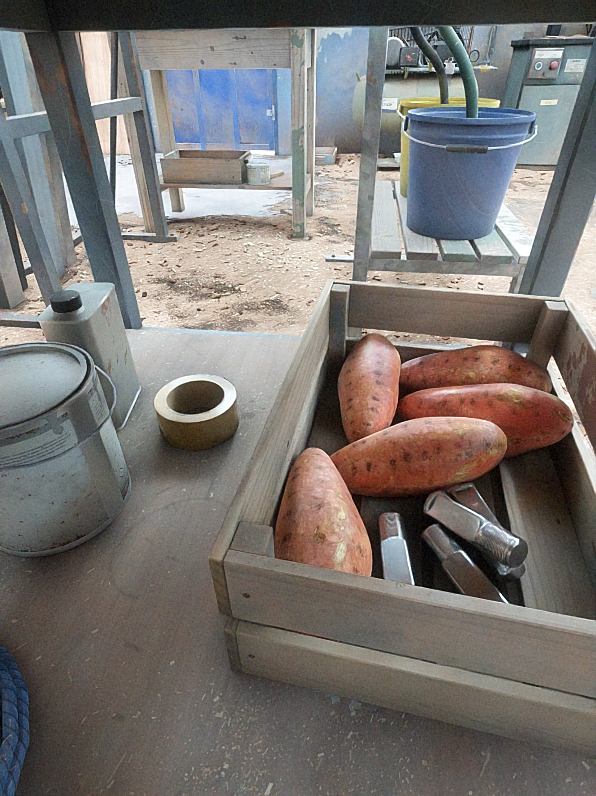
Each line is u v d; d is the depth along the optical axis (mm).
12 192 1101
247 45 1663
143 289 1577
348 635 303
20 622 413
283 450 435
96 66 3638
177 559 464
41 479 416
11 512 427
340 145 3704
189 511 513
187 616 416
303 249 1862
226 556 287
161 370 746
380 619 283
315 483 429
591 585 425
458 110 1117
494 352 590
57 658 388
